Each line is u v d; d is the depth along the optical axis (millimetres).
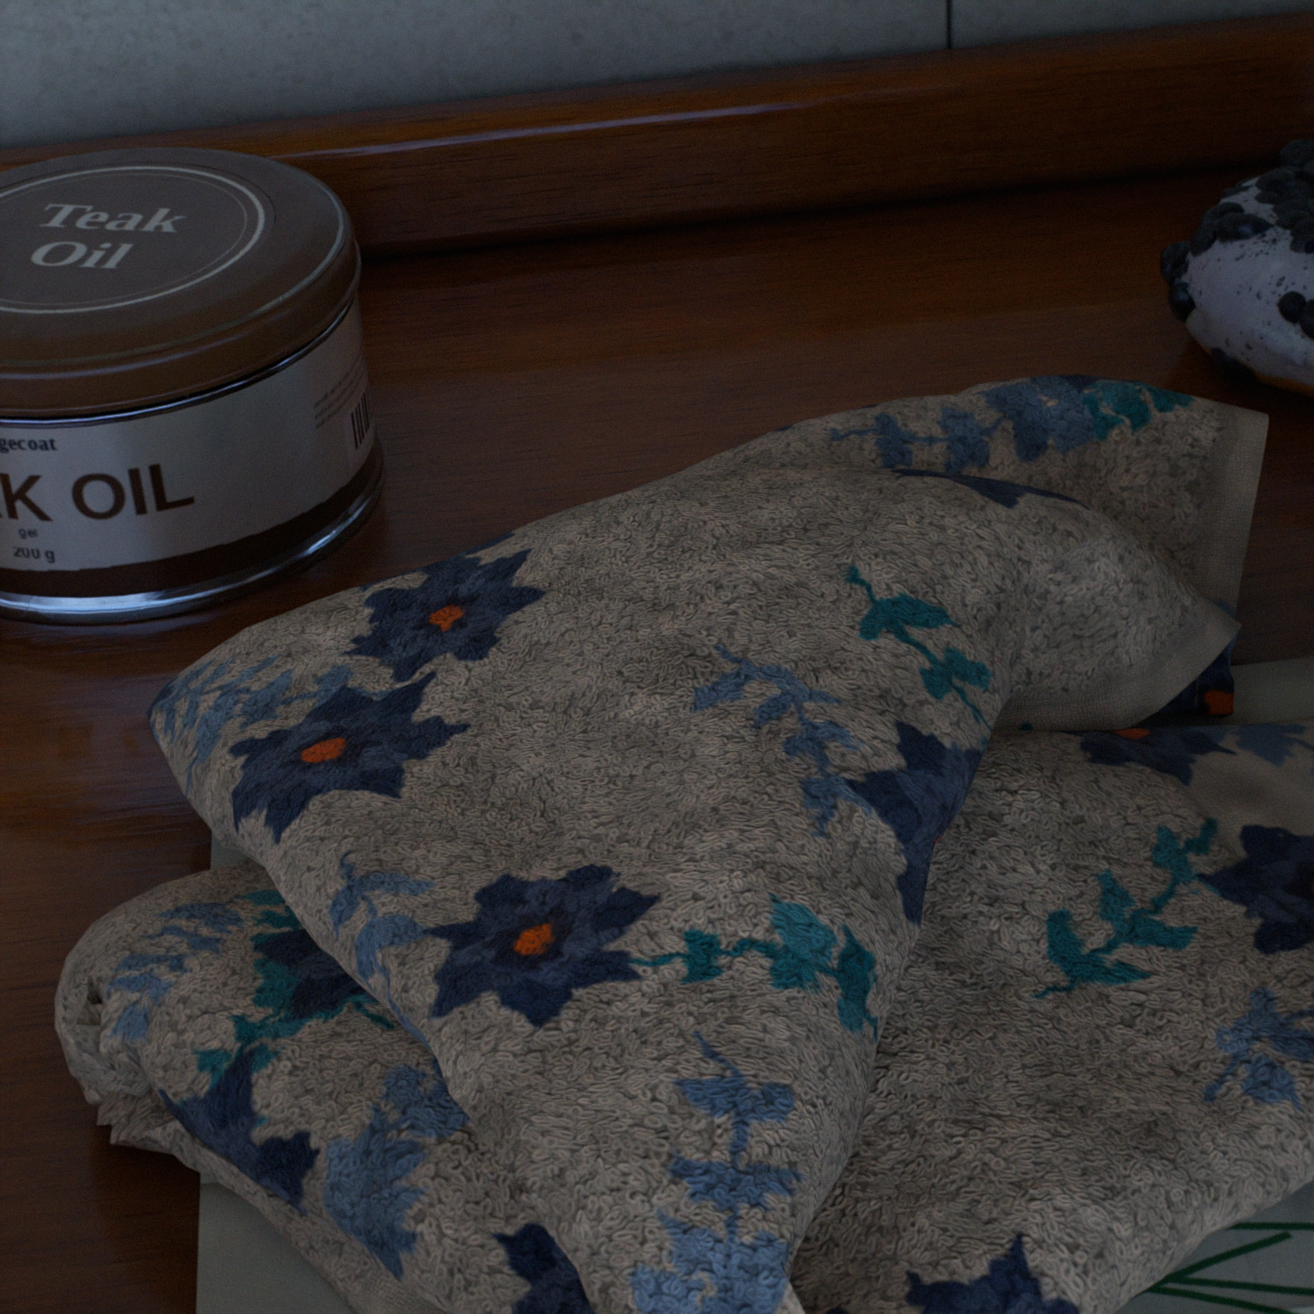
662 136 702
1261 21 711
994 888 445
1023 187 721
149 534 577
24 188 619
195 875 470
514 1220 393
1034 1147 401
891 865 419
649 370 660
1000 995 429
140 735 553
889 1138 404
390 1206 398
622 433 637
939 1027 419
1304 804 472
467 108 702
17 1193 452
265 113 712
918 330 667
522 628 474
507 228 711
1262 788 474
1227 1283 418
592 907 408
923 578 463
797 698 437
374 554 602
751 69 718
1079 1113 408
